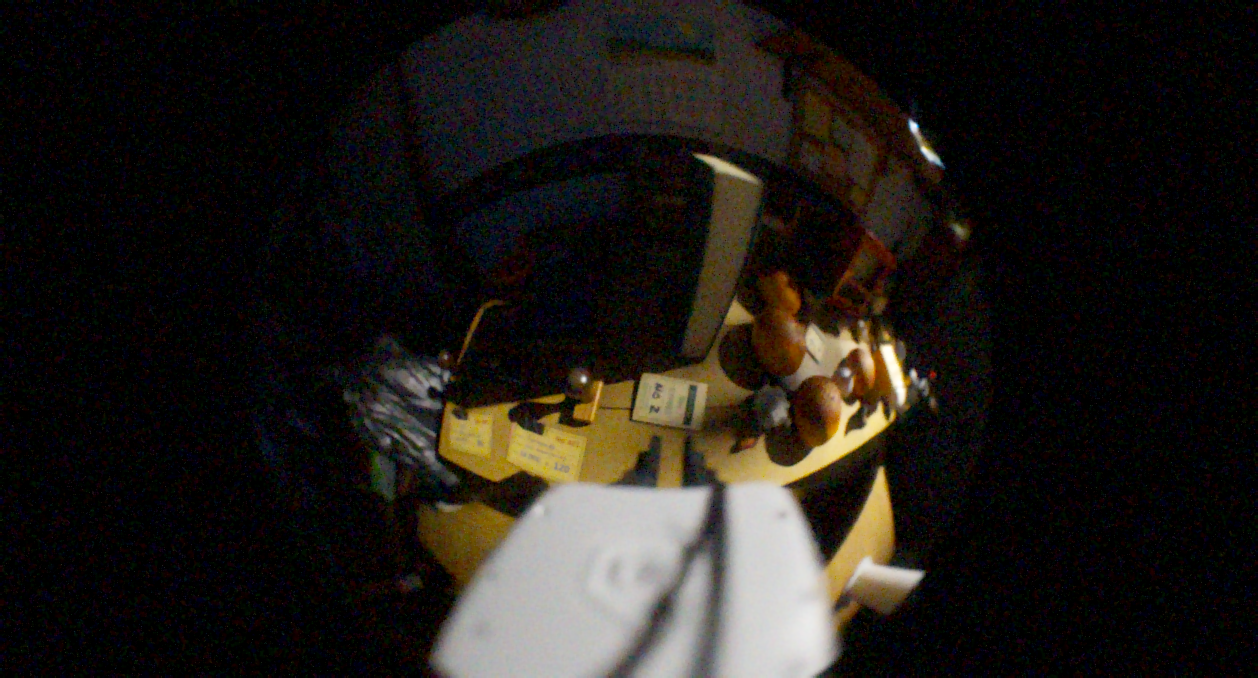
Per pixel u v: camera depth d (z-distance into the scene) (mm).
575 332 306
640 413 250
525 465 228
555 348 302
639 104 175
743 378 262
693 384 258
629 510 56
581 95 147
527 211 480
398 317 583
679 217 360
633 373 282
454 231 475
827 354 256
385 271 354
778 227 307
